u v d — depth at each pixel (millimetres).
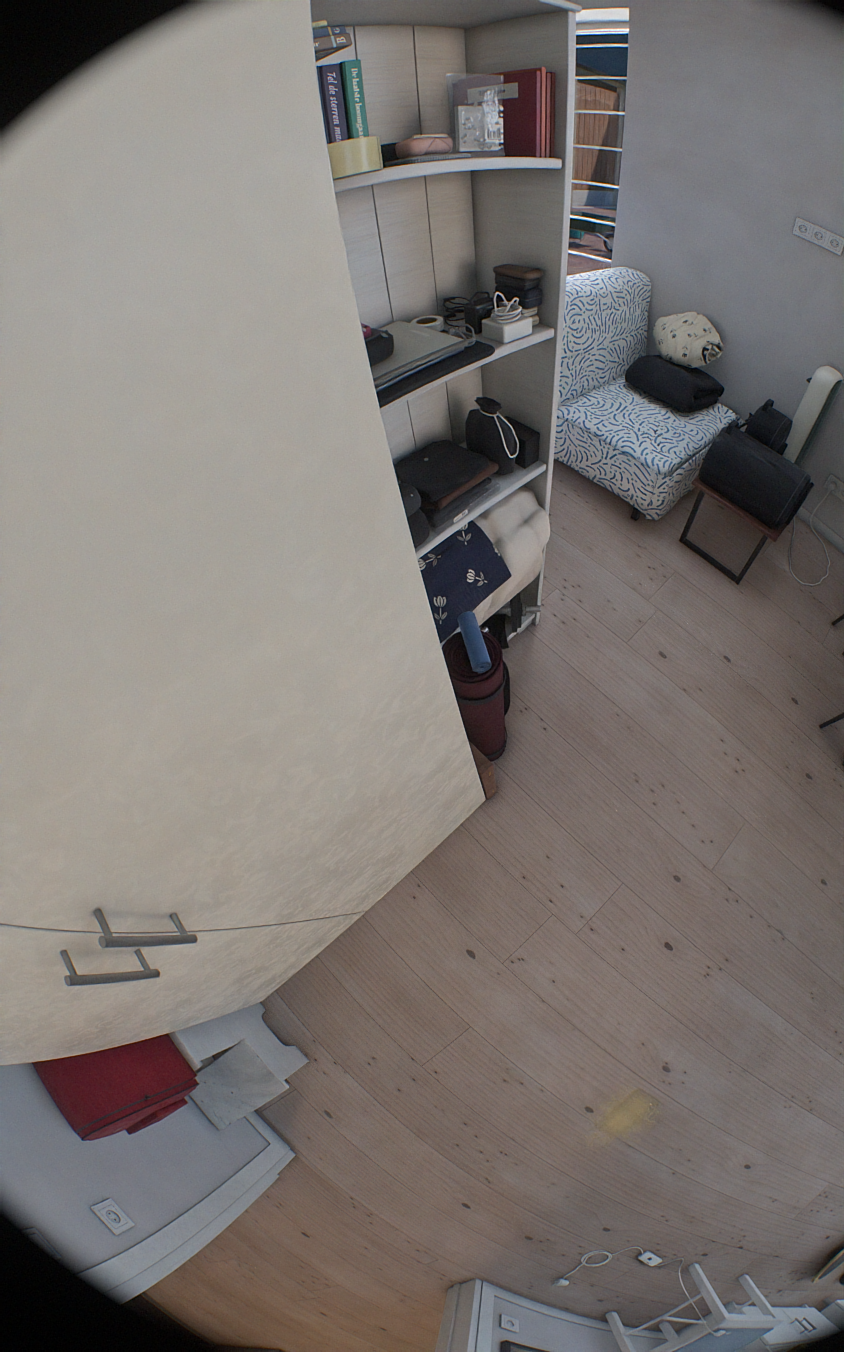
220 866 417
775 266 1136
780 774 1421
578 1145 888
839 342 1193
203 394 149
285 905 654
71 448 112
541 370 814
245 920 564
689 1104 929
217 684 273
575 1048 1060
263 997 1029
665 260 1465
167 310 107
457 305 744
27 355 69
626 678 1599
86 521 138
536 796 1423
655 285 1615
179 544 190
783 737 1481
